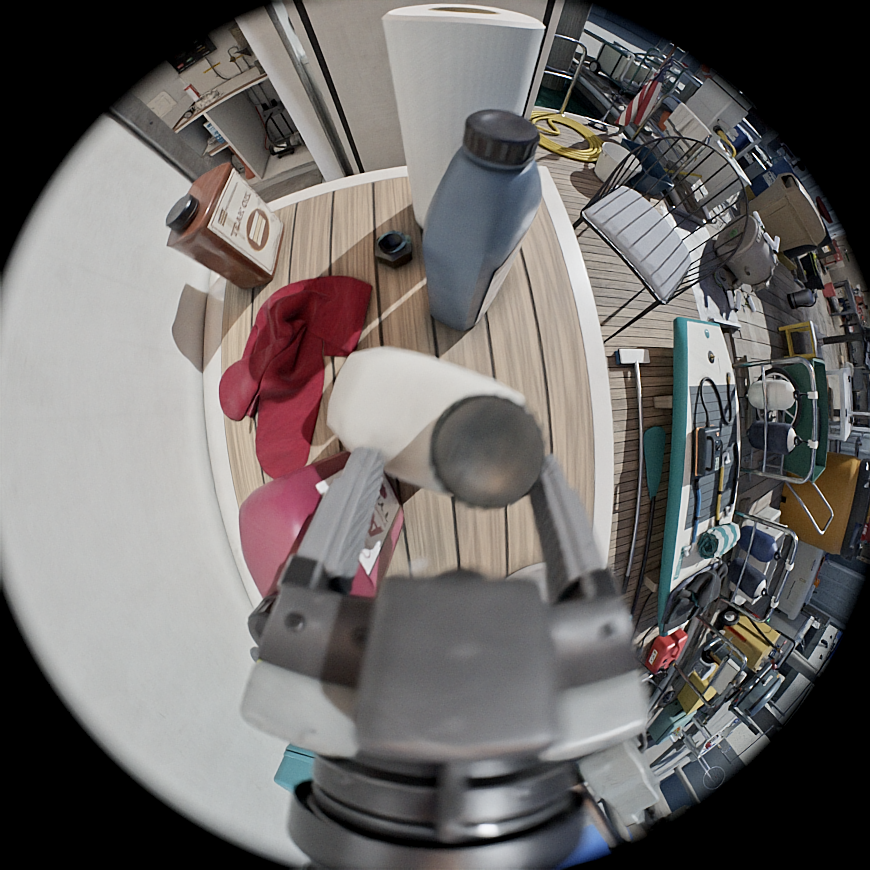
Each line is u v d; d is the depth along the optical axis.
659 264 0.663
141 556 0.176
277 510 0.132
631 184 1.069
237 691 0.227
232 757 0.122
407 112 0.115
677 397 0.969
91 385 0.132
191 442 0.302
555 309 0.303
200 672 0.184
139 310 0.191
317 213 0.301
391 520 0.257
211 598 0.271
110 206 0.081
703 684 1.049
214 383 0.328
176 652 0.166
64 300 0.071
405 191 0.296
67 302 0.076
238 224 0.206
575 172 1.089
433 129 0.126
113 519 0.149
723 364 0.899
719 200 0.813
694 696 1.065
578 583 0.062
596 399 0.314
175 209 0.132
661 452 1.181
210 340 0.324
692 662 1.222
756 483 1.173
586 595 0.056
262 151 1.007
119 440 0.175
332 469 0.201
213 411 0.331
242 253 0.232
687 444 0.938
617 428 1.197
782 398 0.626
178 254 0.236
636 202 0.642
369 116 0.614
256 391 0.308
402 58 0.059
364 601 0.051
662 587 1.031
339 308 0.300
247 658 0.288
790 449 0.597
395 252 0.275
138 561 0.169
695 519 0.945
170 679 0.131
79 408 0.116
